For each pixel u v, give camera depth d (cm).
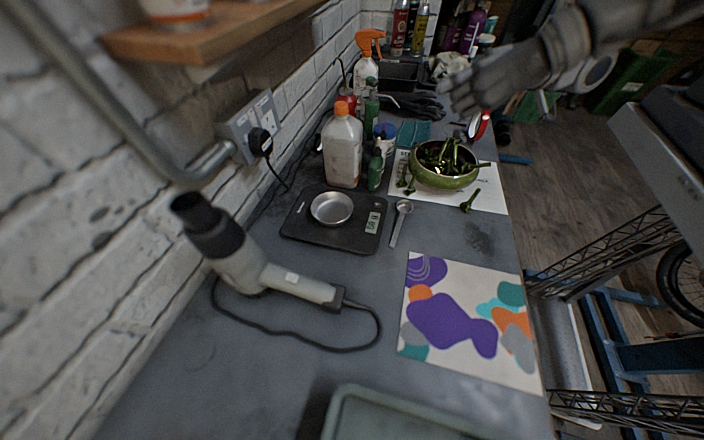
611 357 110.2
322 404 31.3
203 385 32.6
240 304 39.7
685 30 221.2
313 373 33.5
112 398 31.2
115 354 30.3
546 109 41.4
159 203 31.7
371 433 29.2
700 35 221.3
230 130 36.9
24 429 23.2
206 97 35.2
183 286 38.8
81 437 28.5
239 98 42.0
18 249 20.2
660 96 42.0
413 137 70.6
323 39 70.4
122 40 21.5
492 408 31.0
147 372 33.6
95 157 24.0
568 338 105.5
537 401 31.4
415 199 55.0
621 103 252.3
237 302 39.9
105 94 21.6
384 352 35.1
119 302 29.4
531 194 187.9
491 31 126.2
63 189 22.2
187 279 39.4
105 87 21.5
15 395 22.1
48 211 21.5
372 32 64.2
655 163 37.9
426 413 25.7
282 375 33.3
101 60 22.8
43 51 19.2
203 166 34.9
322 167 62.4
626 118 45.6
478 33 100.0
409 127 74.6
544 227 167.2
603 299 129.9
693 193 31.9
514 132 245.1
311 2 37.5
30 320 21.9
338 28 80.1
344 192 53.9
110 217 26.4
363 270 43.6
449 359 34.3
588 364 114.6
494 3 239.7
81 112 22.2
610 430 99.6
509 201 183.2
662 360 93.9
